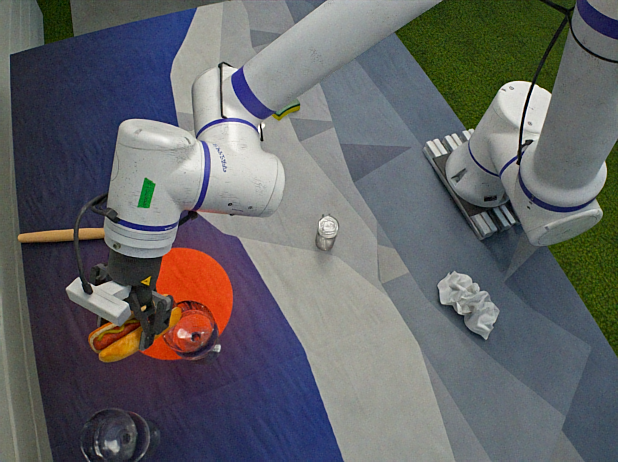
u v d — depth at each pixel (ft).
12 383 3.442
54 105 4.042
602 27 1.403
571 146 2.056
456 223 3.717
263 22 4.783
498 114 2.974
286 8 4.931
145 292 1.985
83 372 2.939
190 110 4.104
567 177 2.306
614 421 3.007
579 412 3.029
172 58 4.425
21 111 3.986
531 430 2.955
